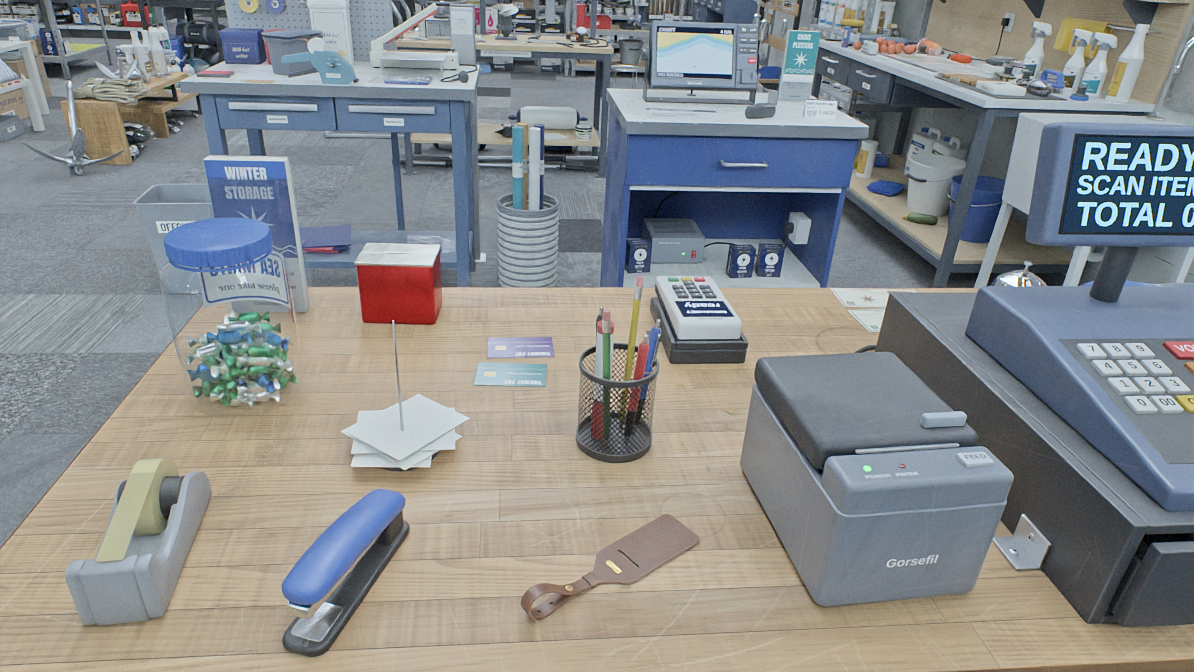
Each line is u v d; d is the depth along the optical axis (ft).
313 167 16.062
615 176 7.907
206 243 2.473
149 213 9.786
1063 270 11.049
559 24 27.400
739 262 7.991
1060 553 2.114
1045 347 2.336
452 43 10.379
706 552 2.199
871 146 14.218
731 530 2.286
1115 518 1.920
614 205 7.994
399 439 2.475
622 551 2.176
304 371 2.992
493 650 1.868
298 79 8.897
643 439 2.560
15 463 7.078
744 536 2.265
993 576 2.163
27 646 1.822
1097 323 2.429
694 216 8.980
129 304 10.060
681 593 2.057
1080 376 2.215
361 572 2.039
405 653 1.849
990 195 11.018
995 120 13.256
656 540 2.221
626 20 35.249
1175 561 1.861
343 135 18.360
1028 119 9.450
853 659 1.890
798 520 2.095
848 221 14.389
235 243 2.484
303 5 9.891
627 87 26.277
